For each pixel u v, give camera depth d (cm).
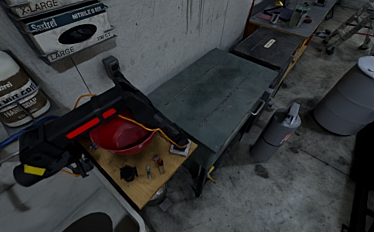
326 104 185.7
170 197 148.9
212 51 133.9
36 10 45.8
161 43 99.2
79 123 37.9
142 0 76.3
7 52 50.6
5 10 46.2
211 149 78.6
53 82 65.1
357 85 154.1
